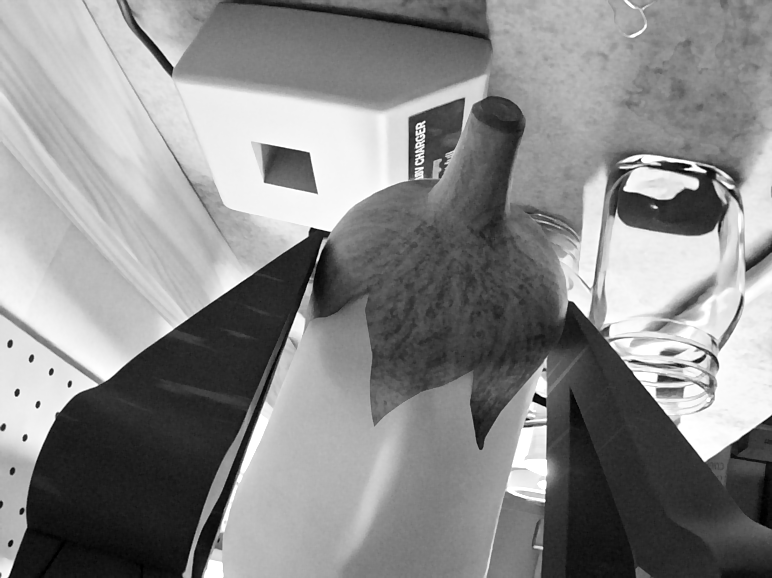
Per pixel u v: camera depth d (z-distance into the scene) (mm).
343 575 133
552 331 116
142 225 465
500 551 2308
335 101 281
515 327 109
